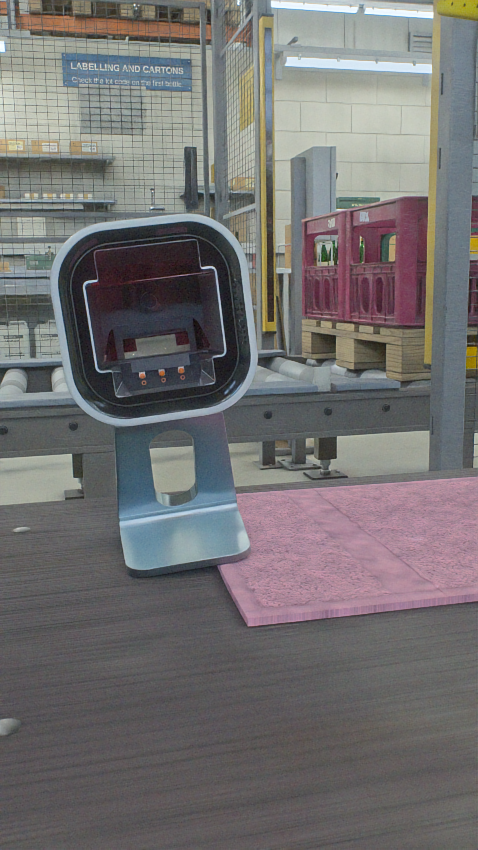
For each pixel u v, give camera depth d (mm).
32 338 6308
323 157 3086
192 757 228
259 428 1989
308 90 6499
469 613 323
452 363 1795
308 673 276
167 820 202
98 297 386
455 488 503
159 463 3493
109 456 1905
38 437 1860
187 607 334
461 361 1799
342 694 262
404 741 234
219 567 373
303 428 2018
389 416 2070
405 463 3415
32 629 315
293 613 316
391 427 2073
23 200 5872
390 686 266
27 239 3822
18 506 492
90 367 351
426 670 277
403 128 6750
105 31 6292
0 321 6227
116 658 289
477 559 373
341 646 296
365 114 6649
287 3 9966
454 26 1661
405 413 2080
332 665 282
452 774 218
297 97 6487
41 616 327
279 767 223
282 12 11132
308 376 2550
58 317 341
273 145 3113
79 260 342
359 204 6586
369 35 11485
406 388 2109
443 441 1823
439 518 440
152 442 1925
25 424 1848
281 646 297
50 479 3237
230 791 213
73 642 303
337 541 404
